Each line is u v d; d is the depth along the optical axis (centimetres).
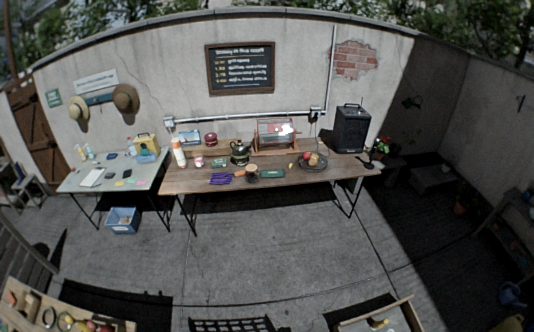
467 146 227.8
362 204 236.5
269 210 225.6
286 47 166.8
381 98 215.1
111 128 169.4
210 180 153.1
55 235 140.8
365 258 175.5
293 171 169.7
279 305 138.2
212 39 149.8
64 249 132.0
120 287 124.4
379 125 237.0
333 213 224.5
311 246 188.3
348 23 161.2
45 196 180.0
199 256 169.9
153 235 180.9
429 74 205.8
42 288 76.6
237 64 166.4
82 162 160.8
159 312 117.0
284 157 186.2
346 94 205.0
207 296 138.5
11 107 97.3
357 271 164.2
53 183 179.3
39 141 142.3
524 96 127.7
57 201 184.9
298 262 173.2
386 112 227.6
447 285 138.2
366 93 208.2
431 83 213.9
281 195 246.5
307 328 122.0
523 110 132.6
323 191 254.6
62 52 104.3
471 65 197.5
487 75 175.7
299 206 232.7
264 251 181.7
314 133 226.1
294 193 250.2
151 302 122.6
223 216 214.0
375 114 226.4
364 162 184.2
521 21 172.0
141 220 194.3
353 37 170.0
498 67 155.7
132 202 214.3
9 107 96.0
